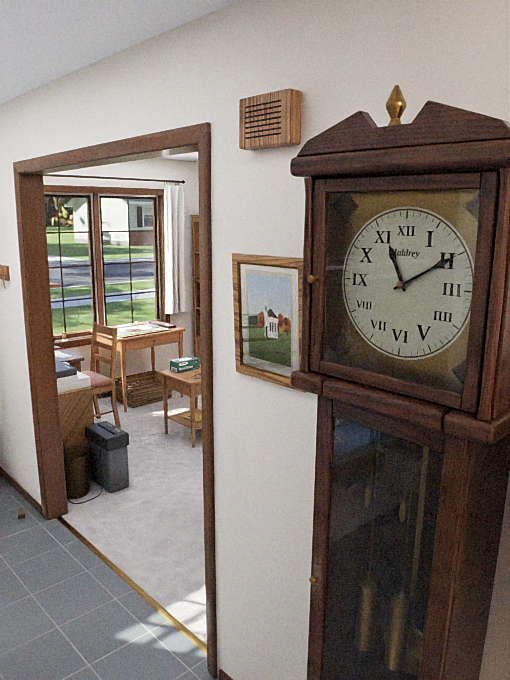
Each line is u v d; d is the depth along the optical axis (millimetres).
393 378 1059
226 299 1780
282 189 1535
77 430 3758
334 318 1205
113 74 2080
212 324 1852
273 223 1579
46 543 3068
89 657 2252
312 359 1201
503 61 1056
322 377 1181
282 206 1544
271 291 1595
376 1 1236
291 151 1491
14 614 2491
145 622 2469
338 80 1346
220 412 1890
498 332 894
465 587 1090
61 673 2161
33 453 3329
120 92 2061
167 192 5763
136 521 3320
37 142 2661
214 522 2012
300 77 1430
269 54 1496
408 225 1040
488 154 832
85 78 2239
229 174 1684
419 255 988
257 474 1794
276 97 1435
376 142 984
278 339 1612
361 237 1122
